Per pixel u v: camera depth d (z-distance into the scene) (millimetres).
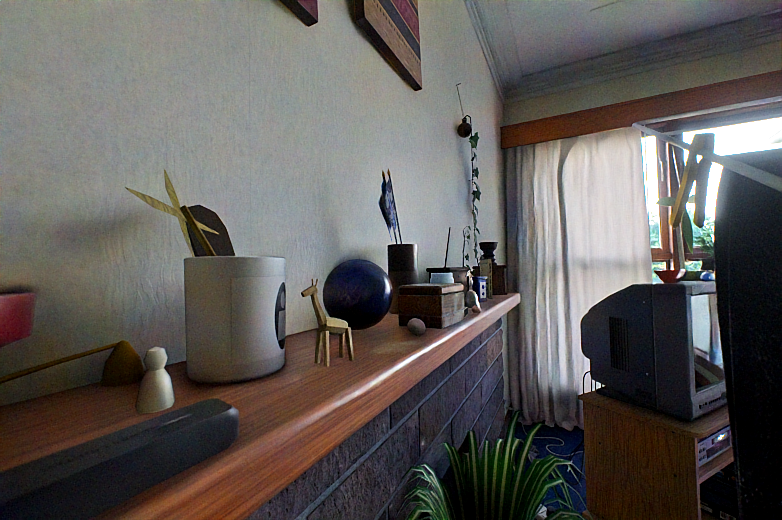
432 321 546
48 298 283
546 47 2110
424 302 553
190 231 344
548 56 2201
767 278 214
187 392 272
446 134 1297
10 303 169
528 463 1882
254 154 479
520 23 1899
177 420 173
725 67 2046
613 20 1891
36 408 246
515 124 2434
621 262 2194
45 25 287
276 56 523
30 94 278
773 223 213
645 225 2152
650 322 1224
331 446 244
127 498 142
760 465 214
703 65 2093
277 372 322
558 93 2456
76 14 306
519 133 2426
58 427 214
